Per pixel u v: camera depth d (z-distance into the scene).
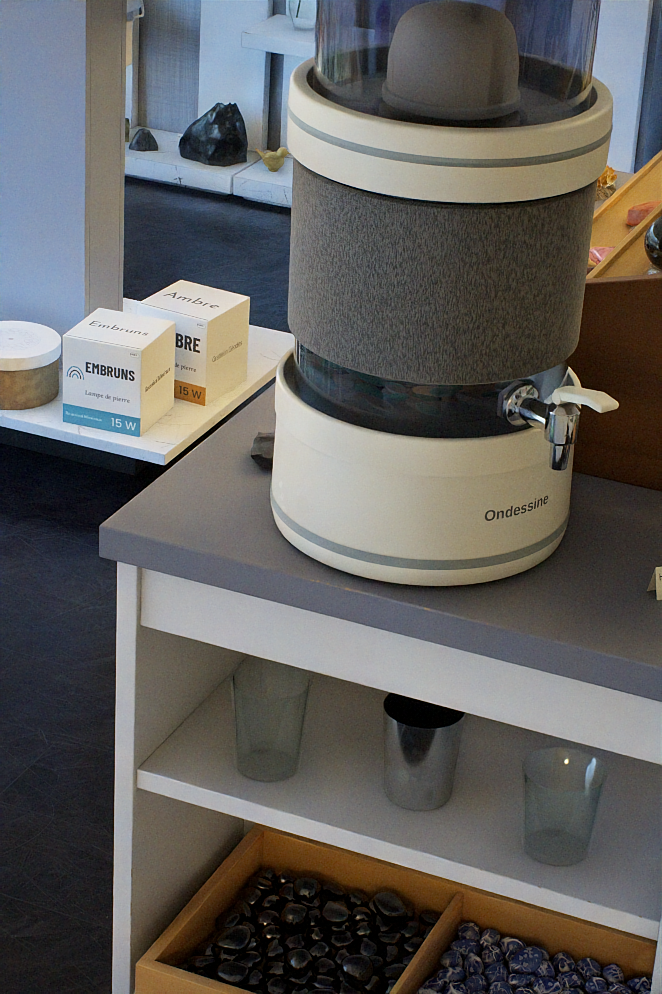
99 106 4.099
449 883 2.049
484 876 1.777
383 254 1.602
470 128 1.557
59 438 4.063
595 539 1.797
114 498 4.091
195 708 1.967
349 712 1.974
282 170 5.617
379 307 1.620
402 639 1.724
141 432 4.043
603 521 1.827
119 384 4.012
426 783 1.828
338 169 1.592
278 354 4.414
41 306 4.257
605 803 1.868
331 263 1.632
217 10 5.626
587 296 1.839
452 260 1.594
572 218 1.626
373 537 1.691
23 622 3.675
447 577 1.700
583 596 1.712
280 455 1.745
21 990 2.850
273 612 1.762
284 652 1.773
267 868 2.103
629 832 1.832
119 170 4.226
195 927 2.001
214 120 5.594
